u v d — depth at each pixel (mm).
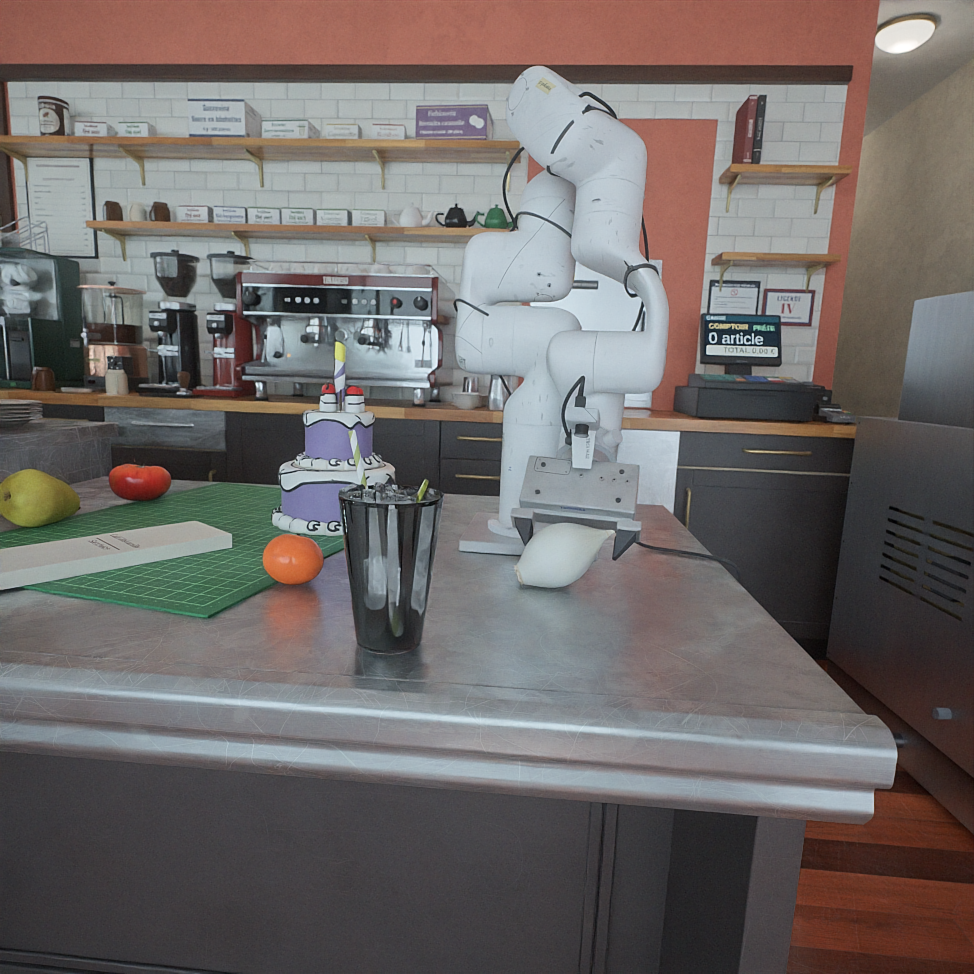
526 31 2737
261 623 613
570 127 759
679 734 459
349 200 2898
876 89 4171
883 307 4581
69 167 2963
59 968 929
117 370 2581
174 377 2734
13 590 675
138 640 566
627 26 2703
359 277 2400
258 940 901
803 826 536
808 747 452
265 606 657
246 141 2691
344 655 552
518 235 897
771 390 2389
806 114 2693
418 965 886
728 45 2684
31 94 2936
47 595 665
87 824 893
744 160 2567
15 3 2887
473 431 2406
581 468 788
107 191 2979
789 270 2797
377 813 853
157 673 500
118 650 545
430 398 2892
